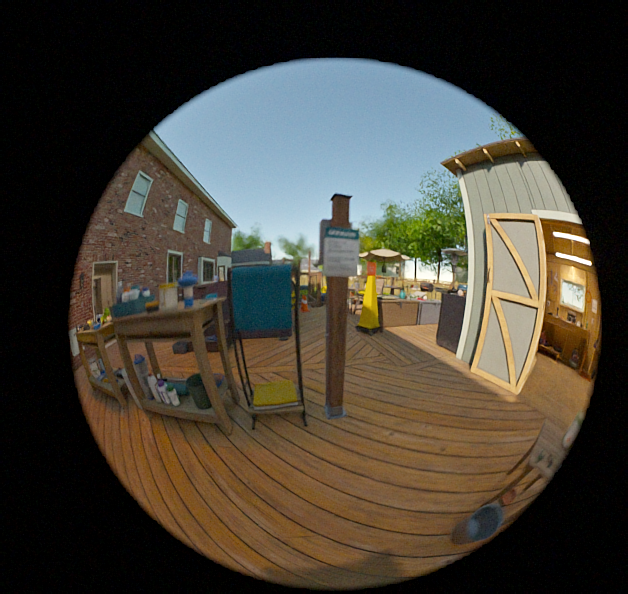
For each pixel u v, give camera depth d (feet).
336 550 0.703
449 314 7.482
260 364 6.224
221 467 1.902
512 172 1.634
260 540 0.682
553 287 4.494
